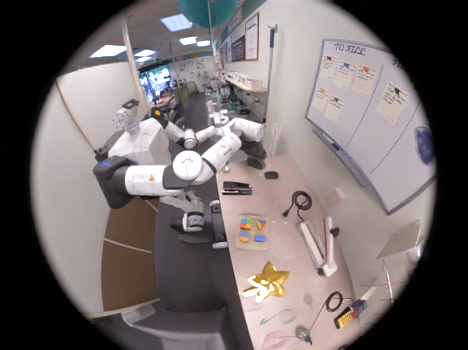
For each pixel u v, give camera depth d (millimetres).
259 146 497
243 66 1354
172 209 1631
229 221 637
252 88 948
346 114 351
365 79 184
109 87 639
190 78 5482
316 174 677
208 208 1462
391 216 199
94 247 438
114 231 711
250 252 529
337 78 307
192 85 5358
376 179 272
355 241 376
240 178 817
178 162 278
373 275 207
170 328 336
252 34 747
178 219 1185
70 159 355
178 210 1623
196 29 1650
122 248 733
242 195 736
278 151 1137
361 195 361
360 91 234
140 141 339
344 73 259
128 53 674
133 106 300
